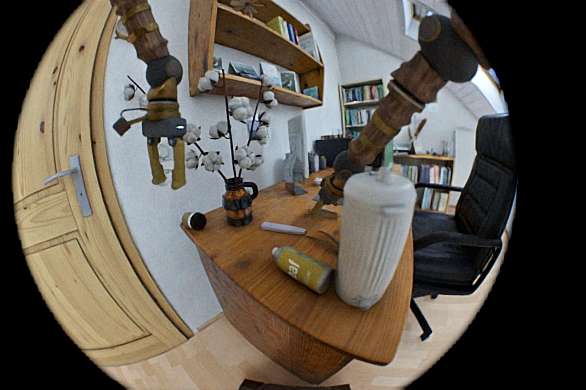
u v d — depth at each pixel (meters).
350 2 0.845
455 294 0.180
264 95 0.542
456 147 1.082
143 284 0.461
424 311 0.428
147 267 0.494
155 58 0.183
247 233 0.476
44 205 0.178
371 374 0.237
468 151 0.940
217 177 0.728
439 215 0.524
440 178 1.232
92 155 0.331
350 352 0.117
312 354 0.224
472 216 0.279
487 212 0.179
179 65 0.215
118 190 0.425
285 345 0.300
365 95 1.705
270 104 0.551
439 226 0.468
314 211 0.447
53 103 0.172
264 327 0.351
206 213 0.654
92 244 0.322
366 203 0.159
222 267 0.338
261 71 0.791
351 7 0.928
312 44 0.905
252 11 0.647
